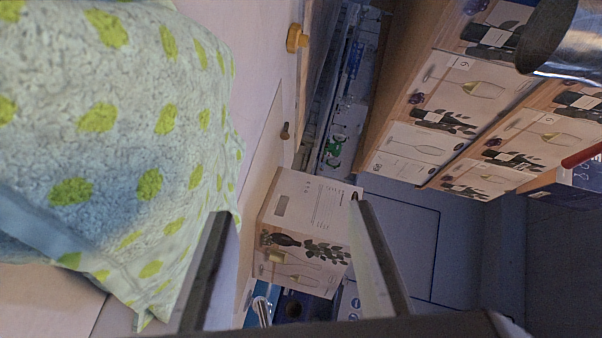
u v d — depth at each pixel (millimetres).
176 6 210
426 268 4539
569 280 3230
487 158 935
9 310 144
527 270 3855
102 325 220
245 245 677
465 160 975
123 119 113
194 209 185
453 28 583
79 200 116
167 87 127
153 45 117
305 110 1134
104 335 226
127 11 109
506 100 709
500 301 3747
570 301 3155
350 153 5116
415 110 822
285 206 760
